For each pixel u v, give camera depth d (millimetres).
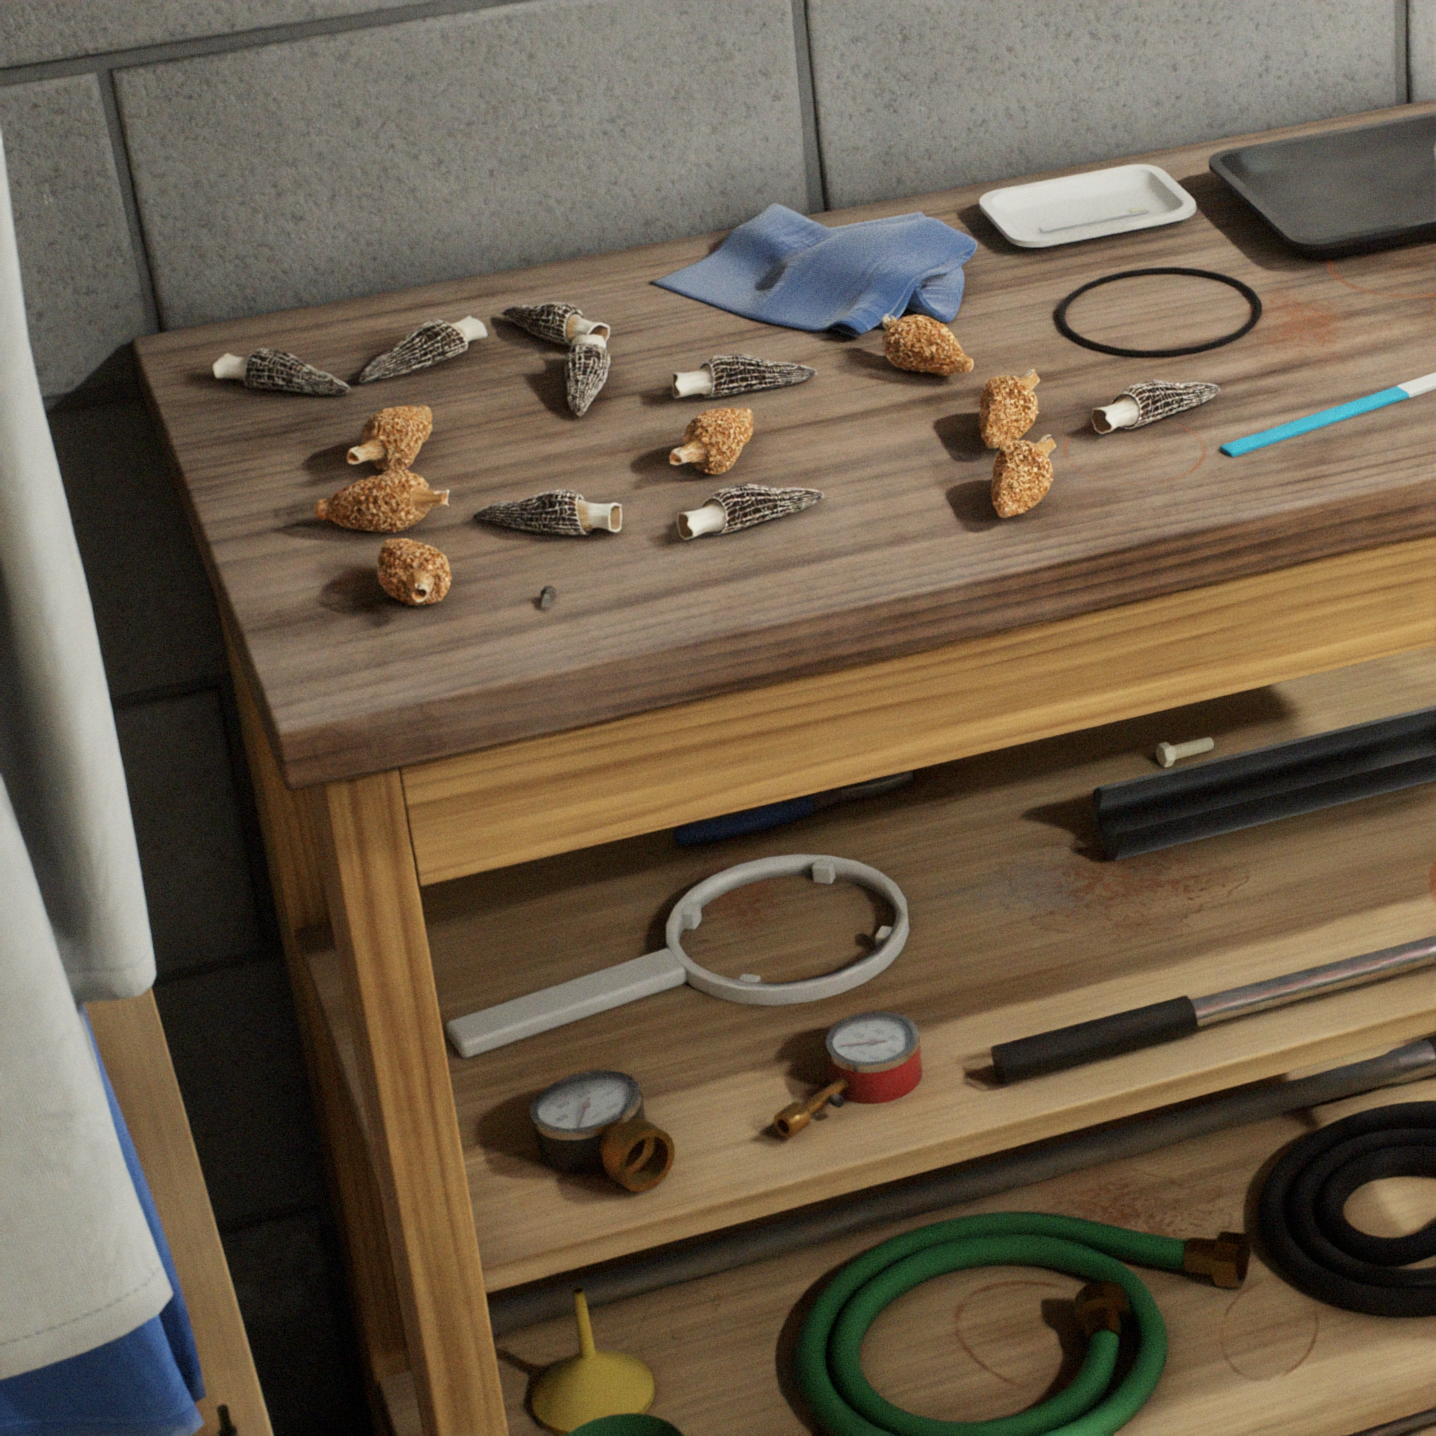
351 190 2235
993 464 2044
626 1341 2541
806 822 2428
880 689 1976
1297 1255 2569
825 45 2311
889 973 2277
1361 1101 2750
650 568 1952
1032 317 2209
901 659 1972
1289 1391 2478
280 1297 2567
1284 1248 2577
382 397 2139
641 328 2211
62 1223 948
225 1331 1416
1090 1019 2229
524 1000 2242
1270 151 2376
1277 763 2416
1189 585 1986
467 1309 2051
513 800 1919
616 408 2118
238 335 2217
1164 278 2252
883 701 1980
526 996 2246
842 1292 2550
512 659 1873
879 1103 2163
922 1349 2524
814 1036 2222
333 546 1983
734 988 2249
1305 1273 2557
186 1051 2452
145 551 2285
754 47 2293
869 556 1956
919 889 2356
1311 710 2533
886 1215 2628
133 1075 1559
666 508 2010
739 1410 2477
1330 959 2276
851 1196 2670
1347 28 2449
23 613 877
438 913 2348
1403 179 2366
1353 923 2309
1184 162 2409
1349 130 2395
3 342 841
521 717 1865
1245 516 1984
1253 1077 2200
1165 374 2137
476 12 2218
